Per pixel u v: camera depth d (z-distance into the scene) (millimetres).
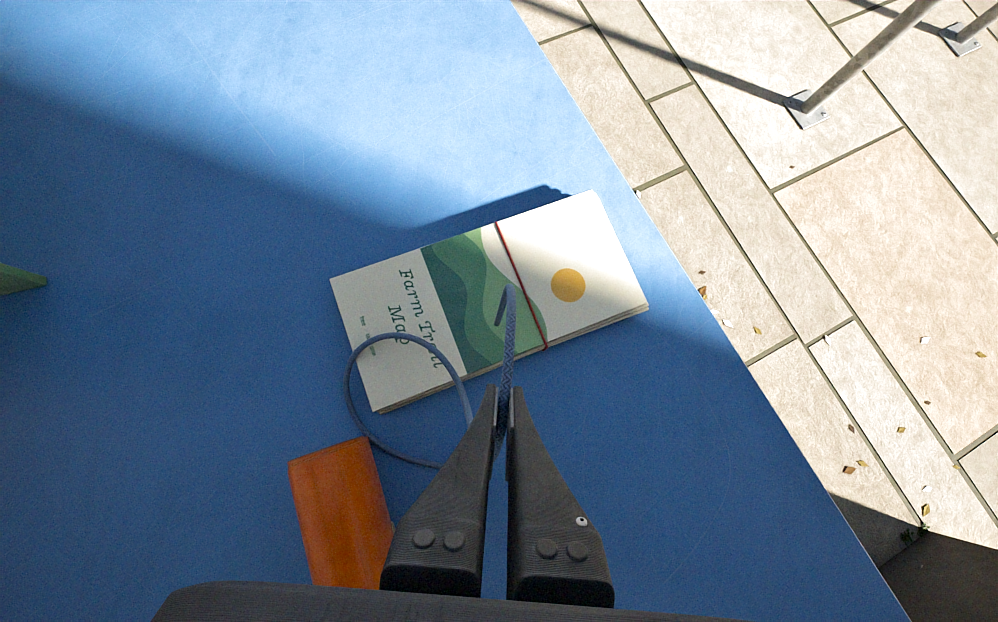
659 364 330
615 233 354
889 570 1090
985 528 1163
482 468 113
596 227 333
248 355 307
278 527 282
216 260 321
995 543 1155
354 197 343
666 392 325
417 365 296
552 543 89
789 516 311
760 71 1482
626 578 292
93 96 345
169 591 268
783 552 304
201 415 295
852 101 1483
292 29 376
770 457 320
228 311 313
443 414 308
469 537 90
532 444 127
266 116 354
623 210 360
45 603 262
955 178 1440
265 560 277
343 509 203
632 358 330
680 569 296
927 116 1495
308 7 383
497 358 302
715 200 1342
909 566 1072
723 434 321
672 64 1458
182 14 371
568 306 316
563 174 364
